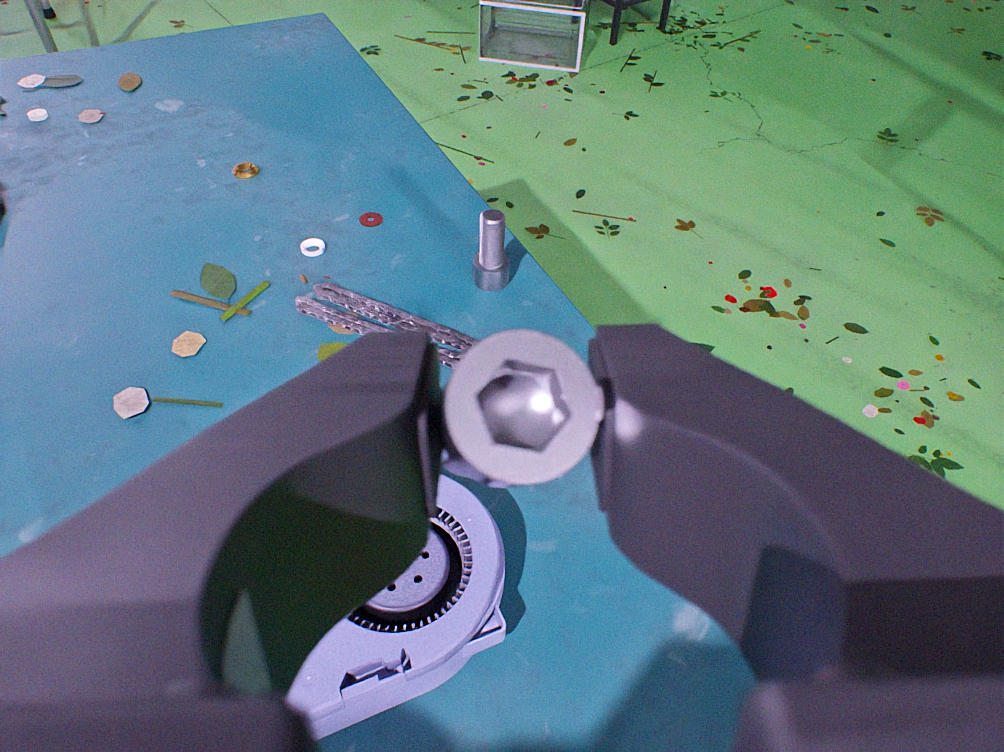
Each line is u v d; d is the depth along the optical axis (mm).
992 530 58
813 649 60
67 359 529
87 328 551
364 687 349
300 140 741
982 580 53
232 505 63
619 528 87
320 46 884
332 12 2813
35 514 444
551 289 606
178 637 50
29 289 576
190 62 840
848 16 3020
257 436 74
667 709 385
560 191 2079
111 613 52
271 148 728
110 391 511
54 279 585
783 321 1755
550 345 85
